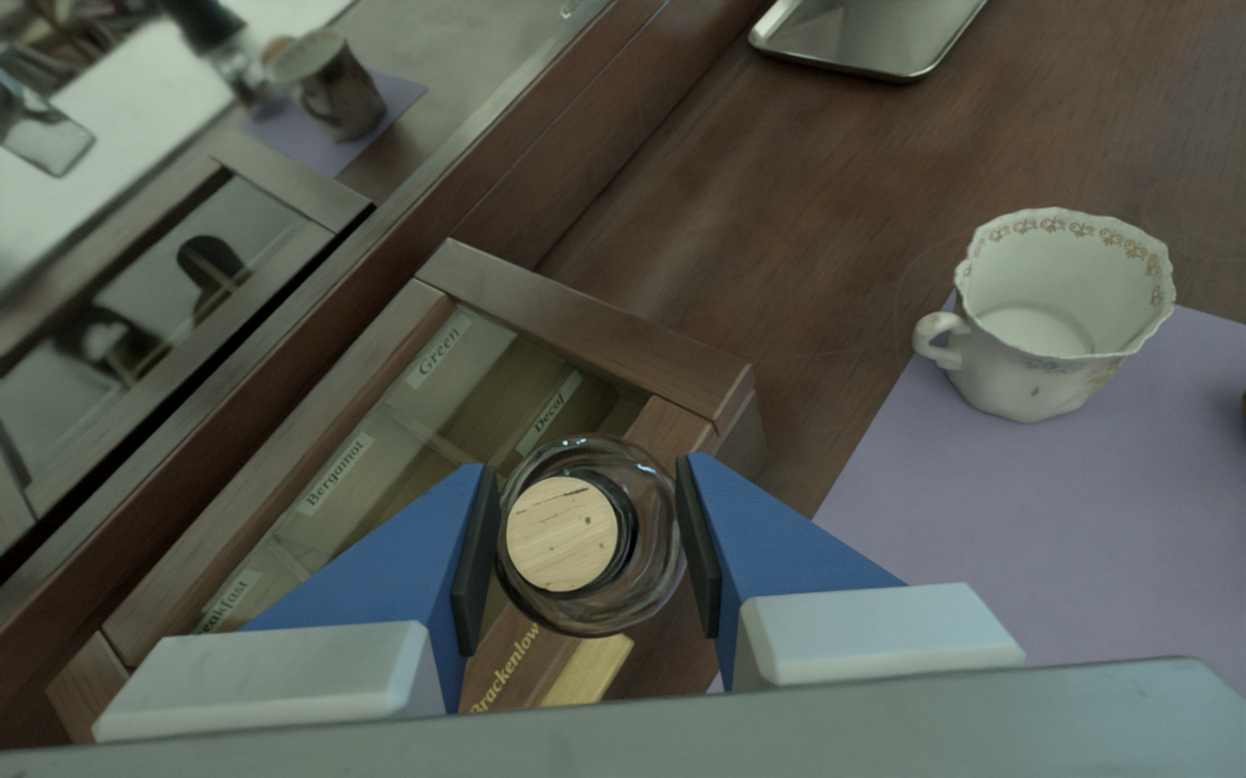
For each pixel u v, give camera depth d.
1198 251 0.315
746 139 0.443
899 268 0.357
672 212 0.427
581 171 0.429
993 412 0.296
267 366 0.308
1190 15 0.390
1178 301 0.305
